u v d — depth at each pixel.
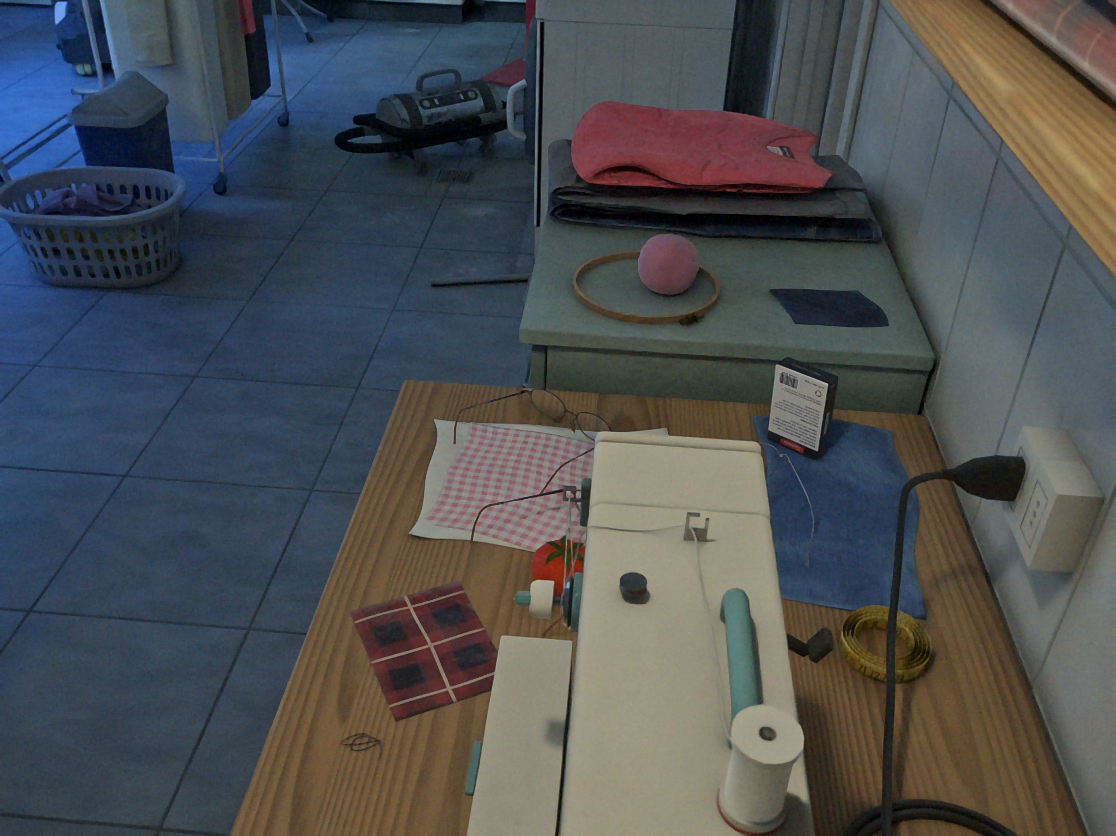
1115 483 0.739
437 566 0.945
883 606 0.896
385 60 4.987
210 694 1.765
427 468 1.067
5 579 1.981
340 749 0.776
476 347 2.755
